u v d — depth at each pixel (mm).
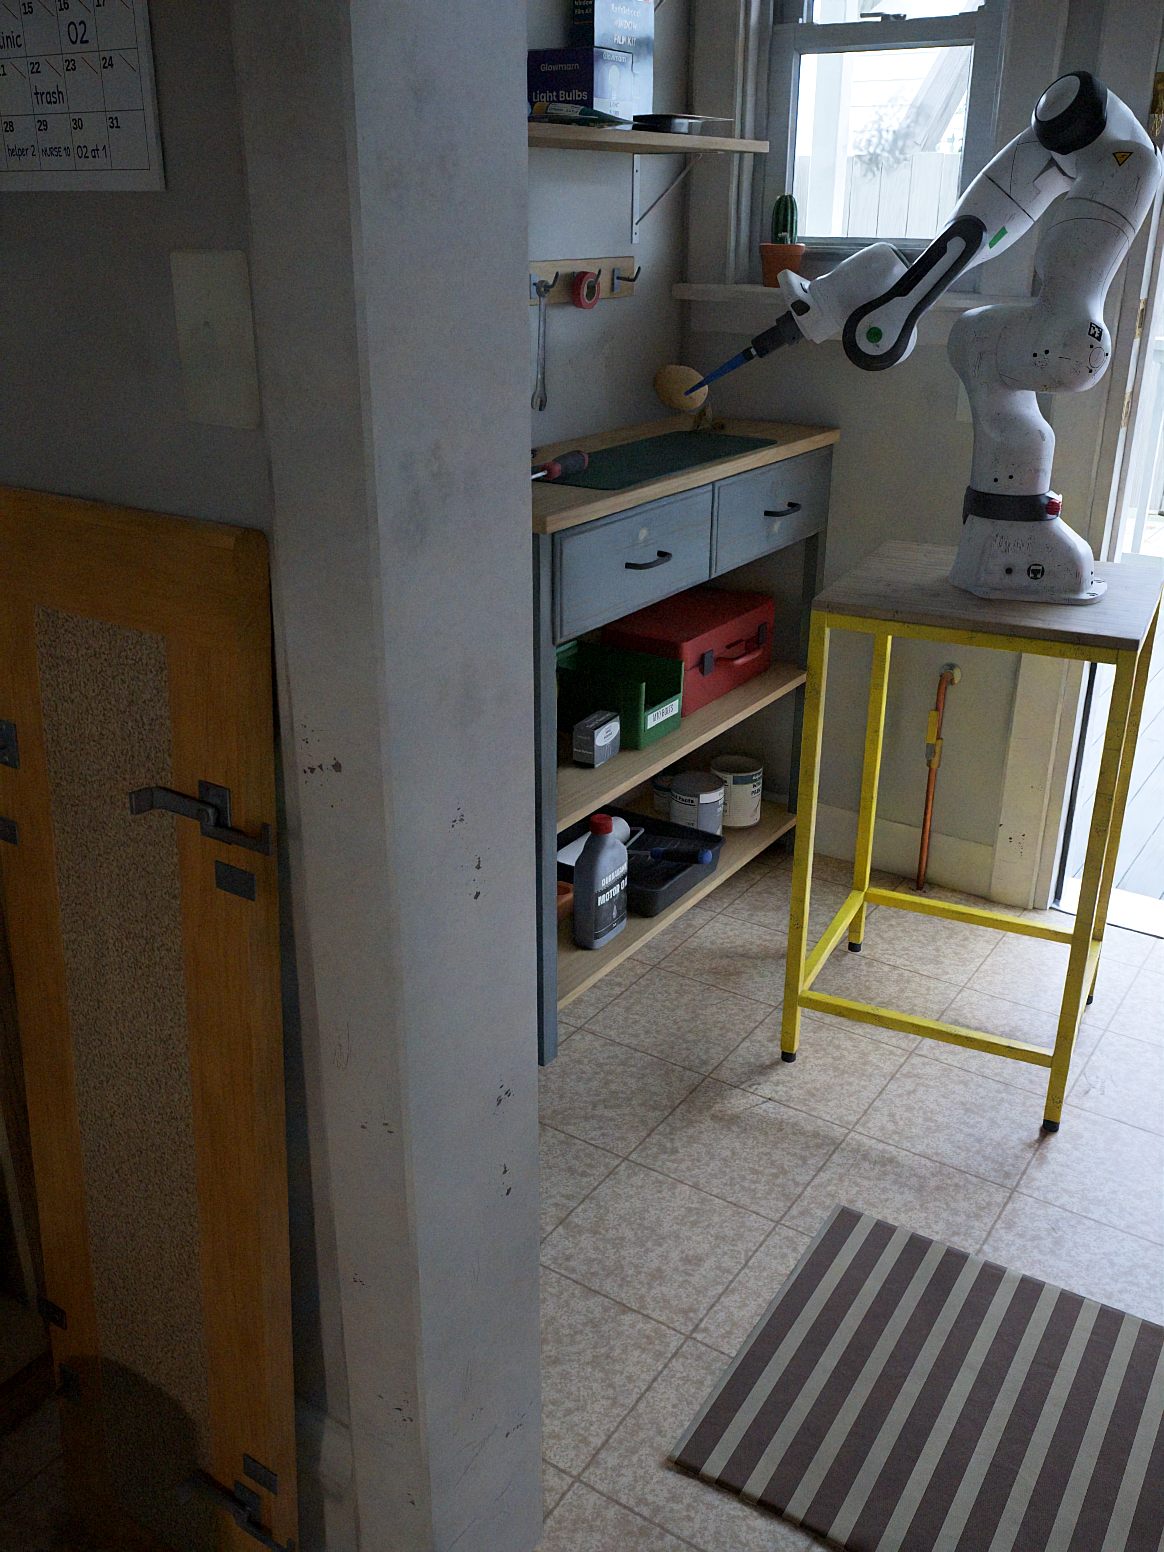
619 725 2363
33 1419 1588
